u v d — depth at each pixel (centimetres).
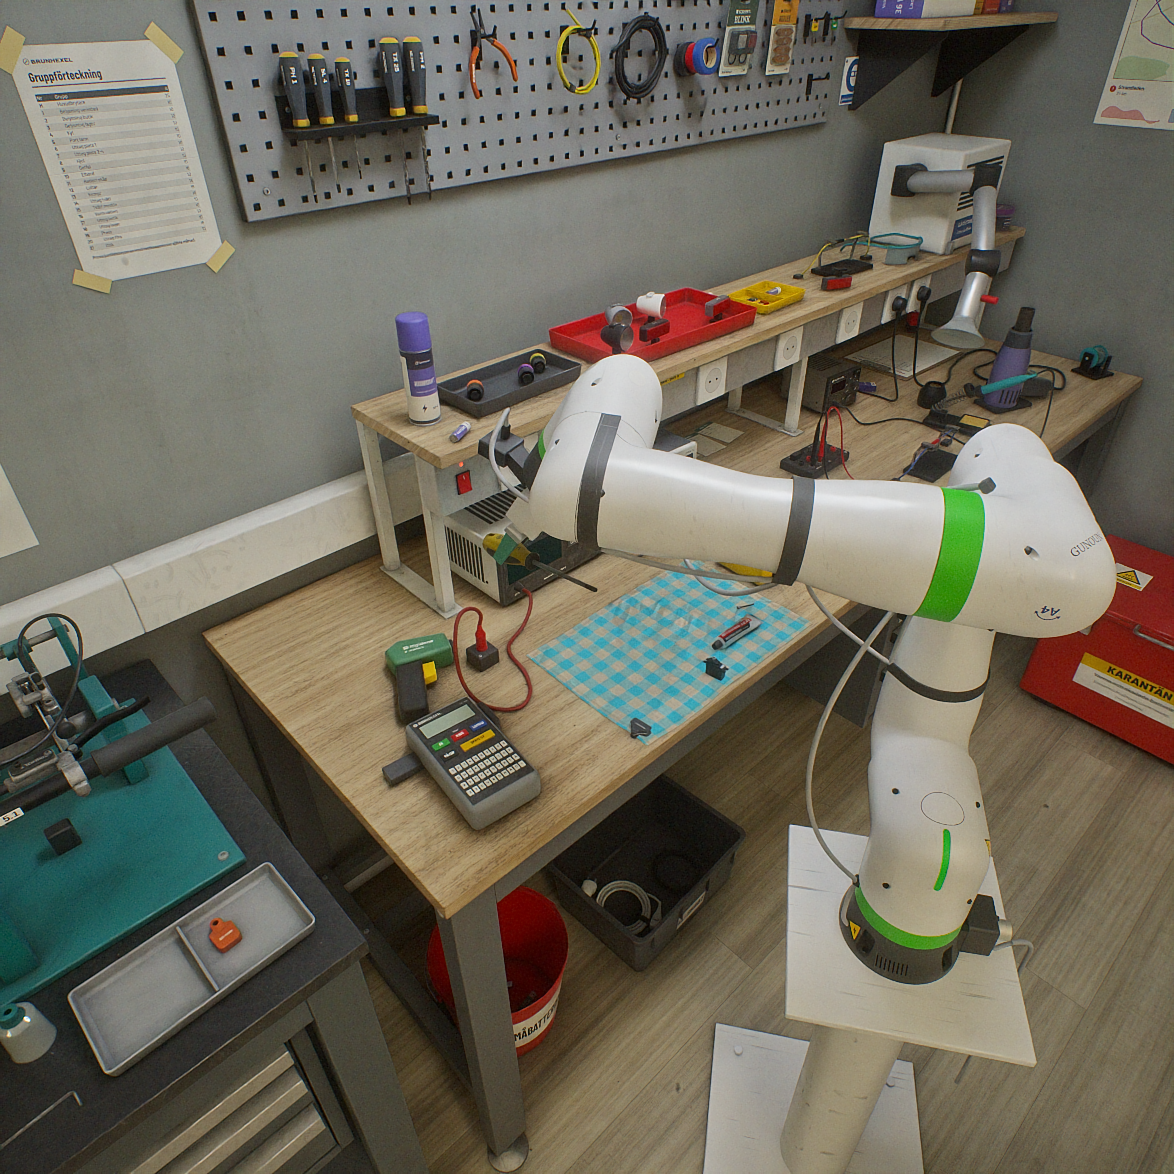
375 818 110.8
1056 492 75.6
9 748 104.0
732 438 202.3
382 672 134.5
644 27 146.7
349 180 127.1
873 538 72.6
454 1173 154.7
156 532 131.7
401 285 142.8
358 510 150.2
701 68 156.3
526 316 164.8
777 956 188.6
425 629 143.4
